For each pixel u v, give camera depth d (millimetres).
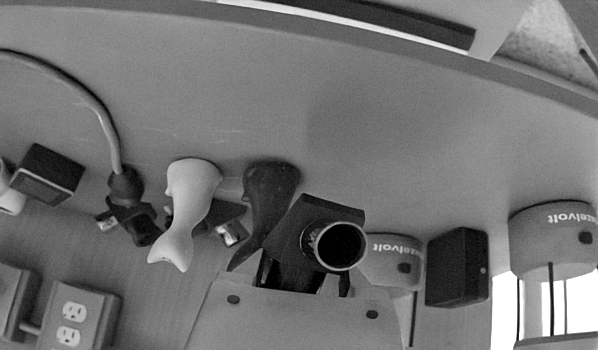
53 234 539
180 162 360
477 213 398
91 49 241
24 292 442
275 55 235
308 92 263
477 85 233
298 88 261
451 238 443
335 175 361
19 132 359
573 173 305
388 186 367
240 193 420
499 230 434
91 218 566
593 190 326
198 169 353
